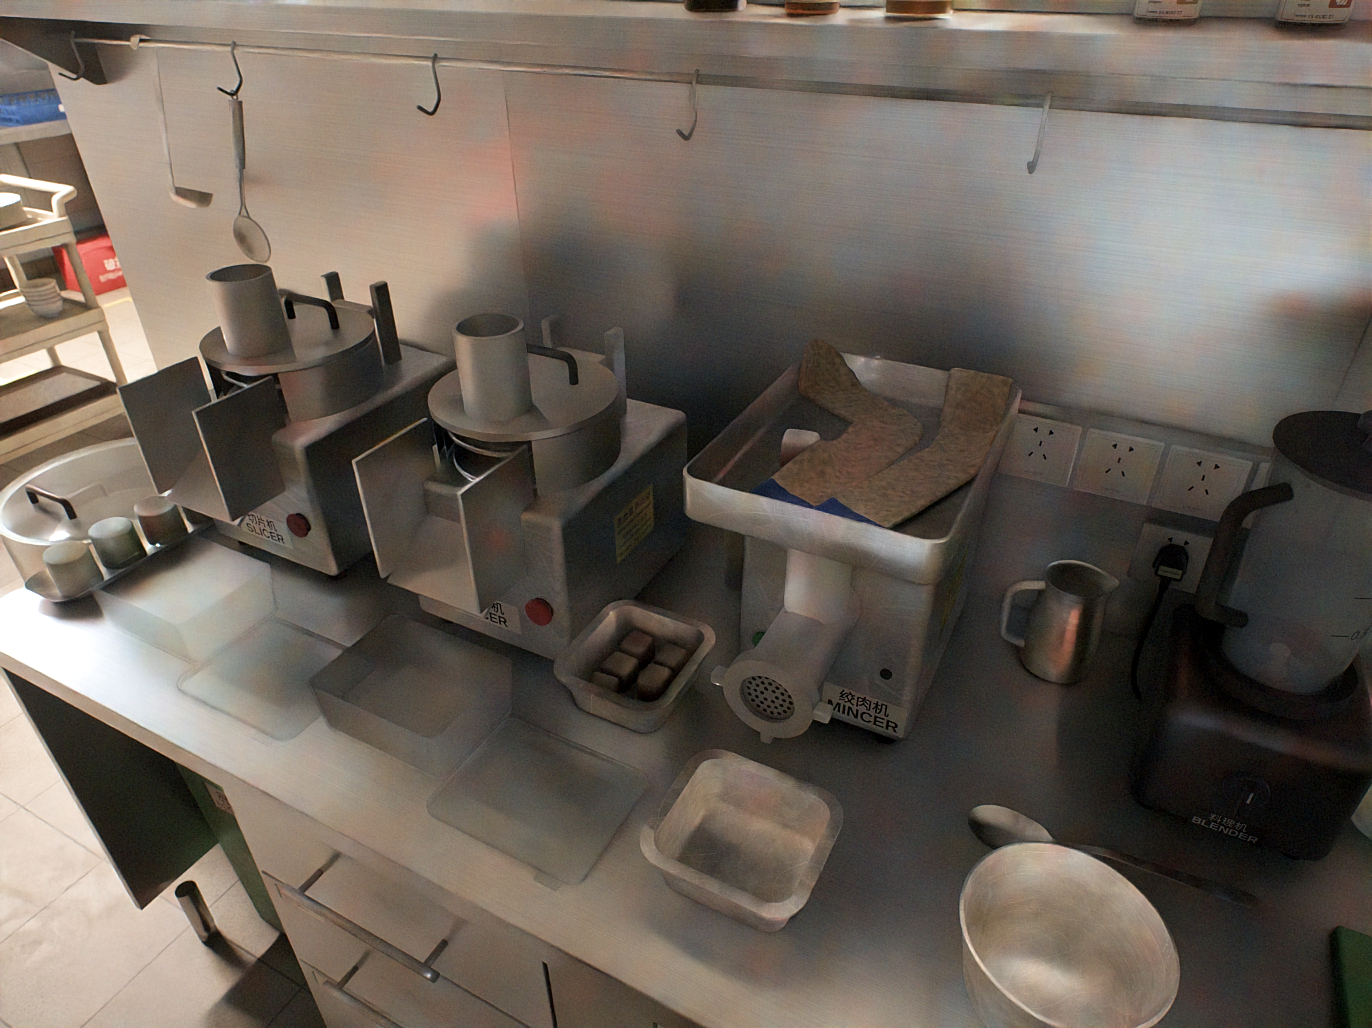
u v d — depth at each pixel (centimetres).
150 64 148.7
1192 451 103.5
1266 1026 79.1
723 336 130.1
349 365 125.0
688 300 129.9
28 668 119.4
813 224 115.5
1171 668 94.4
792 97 108.9
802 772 103.3
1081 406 110.8
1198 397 103.9
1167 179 94.8
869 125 106.3
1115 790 101.0
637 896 90.0
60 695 118.6
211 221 171.1
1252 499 79.1
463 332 104.7
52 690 119.1
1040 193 101.2
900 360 119.0
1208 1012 80.1
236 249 171.7
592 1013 93.6
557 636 112.6
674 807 91.9
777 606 102.0
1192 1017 79.8
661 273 129.8
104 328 325.5
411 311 157.7
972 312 111.4
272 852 115.6
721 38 85.6
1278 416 101.0
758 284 123.4
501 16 95.3
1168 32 72.1
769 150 113.4
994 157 101.6
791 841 95.2
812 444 92.3
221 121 156.7
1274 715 87.6
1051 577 115.3
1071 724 109.4
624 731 108.7
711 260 125.0
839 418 104.8
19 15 131.5
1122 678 116.2
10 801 204.6
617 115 120.9
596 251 133.2
